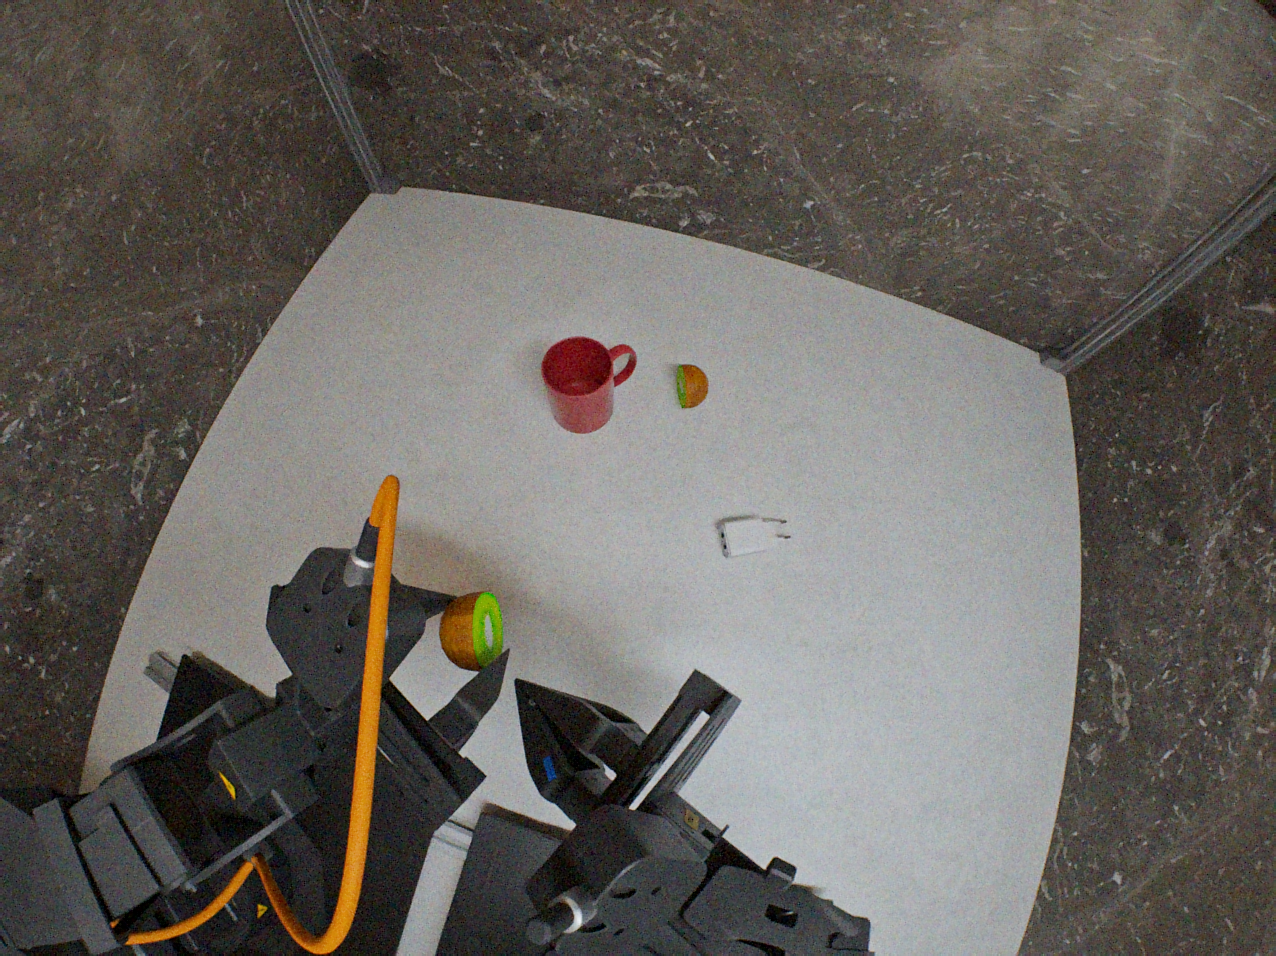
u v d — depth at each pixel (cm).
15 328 27.8
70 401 36.4
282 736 15.3
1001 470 58.3
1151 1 19.8
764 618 51.3
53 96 22.4
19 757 29.6
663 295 67.2
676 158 59.4
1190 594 34.6
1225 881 16.8
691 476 57.3
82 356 36.7
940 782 44.1
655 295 67.2
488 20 45.9
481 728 46.5
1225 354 34.2
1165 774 29.6
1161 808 28.1
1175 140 29.3
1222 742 24.6
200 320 52.0
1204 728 27.3
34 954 5.5
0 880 6.0
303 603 15.0
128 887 8.8
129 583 48.5
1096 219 42.9
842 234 62.1
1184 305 40.9
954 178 47.8
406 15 46.1
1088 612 49.5
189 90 37.1
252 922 28.2
